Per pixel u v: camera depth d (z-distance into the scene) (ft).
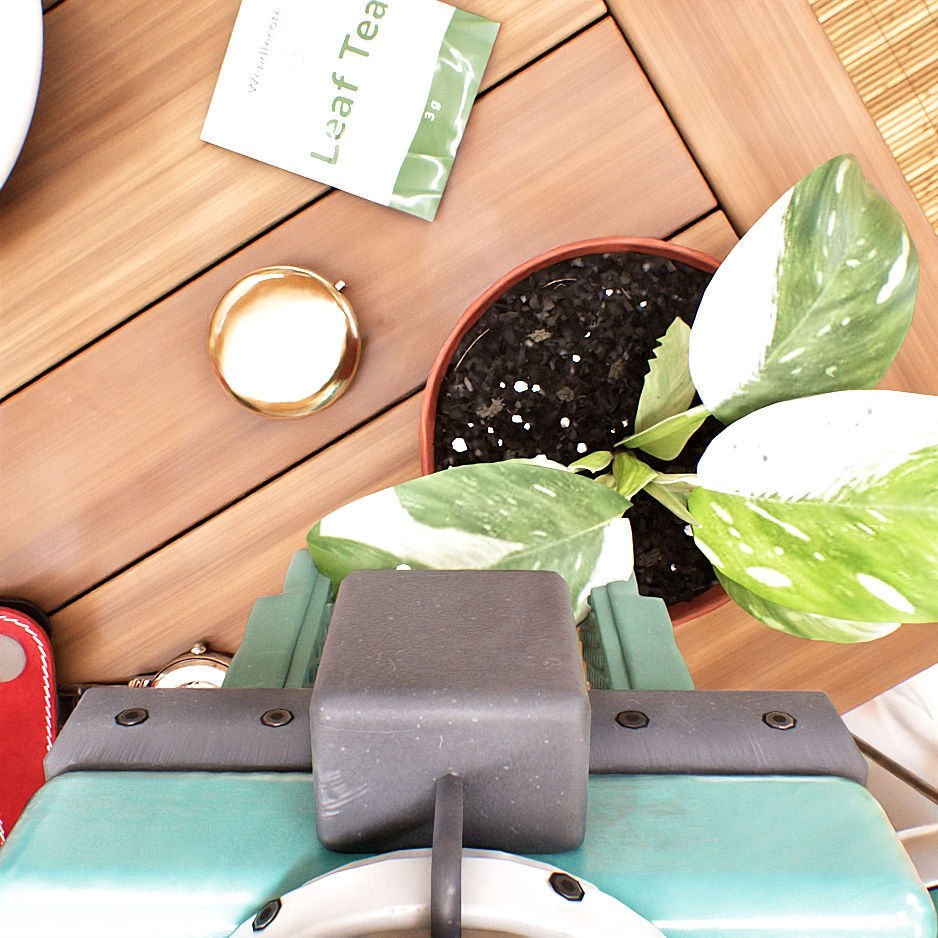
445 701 0.408
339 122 1.169
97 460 1.262
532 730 0.408
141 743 0.504
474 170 1.200
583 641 0.772
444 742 0.410
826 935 0.406
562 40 1.180
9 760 1.264
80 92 1.206
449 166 1.187
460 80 1.174
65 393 1.253
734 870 0.420
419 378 1.234
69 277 1.234
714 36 1.170
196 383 1.245
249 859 0.427
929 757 2.085
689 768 0.489
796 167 1.185
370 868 0.389
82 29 1.196
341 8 1.159
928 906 0.414
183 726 0.517
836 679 1.261
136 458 1.260
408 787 0.417
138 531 1.272
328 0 1.160
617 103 1.184
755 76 1.173
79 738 0.508
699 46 1.172
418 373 1.233
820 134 1.179
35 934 0.411
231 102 1.187
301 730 0.514
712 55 1.172
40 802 0.462
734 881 0.416
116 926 0.410
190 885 0.416
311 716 0.413
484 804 0.419
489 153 1.197
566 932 0.368
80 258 1.230
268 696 0.541
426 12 1.166
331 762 0.414
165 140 1.209
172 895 0.414
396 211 1.210
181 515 1.267
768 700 0.536
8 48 0.994
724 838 0.437
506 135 1.194
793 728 0.514
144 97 1.203
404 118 1.168
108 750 0.499
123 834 0.441
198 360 1.242
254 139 1.192
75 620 1.289
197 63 1.196
